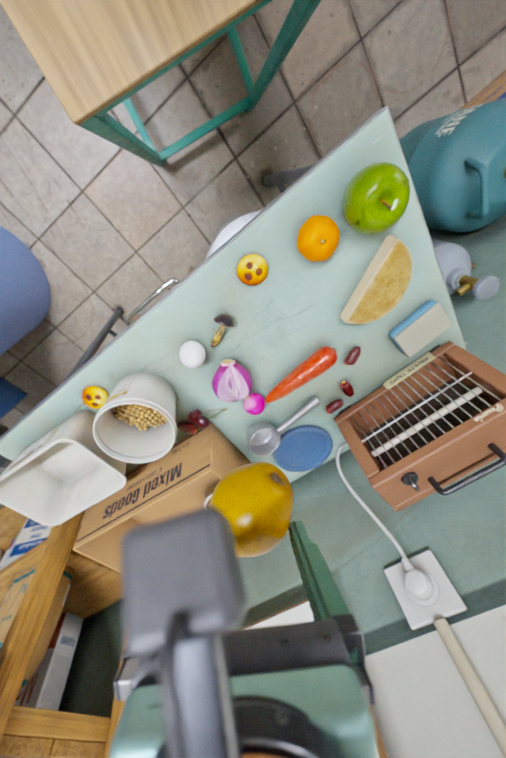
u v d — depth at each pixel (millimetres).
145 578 63
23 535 1010
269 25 906
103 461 512
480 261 865
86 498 583
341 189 423
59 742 518
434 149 822
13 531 1156
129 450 529
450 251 741
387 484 485
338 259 474
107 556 637
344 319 508
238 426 634
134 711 98
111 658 753
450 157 783
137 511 547
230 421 624
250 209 1158
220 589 61
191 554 64
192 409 597
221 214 1156
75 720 550
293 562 629
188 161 1058
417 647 436
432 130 865
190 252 1215
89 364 523
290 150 1074
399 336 527
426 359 567
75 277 1218
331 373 588
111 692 691
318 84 988
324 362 525
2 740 468
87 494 591
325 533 627
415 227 461
